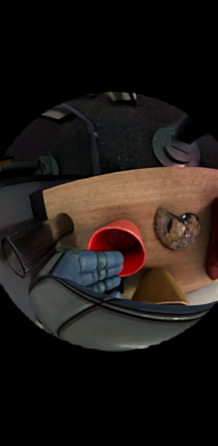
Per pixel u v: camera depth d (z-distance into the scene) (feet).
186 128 1.863
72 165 2.134
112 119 3.451
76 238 1.144
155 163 3.715
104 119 3.492
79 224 1.096
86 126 2.730
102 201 0.998
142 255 0.751
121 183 0.931
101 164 4.058
